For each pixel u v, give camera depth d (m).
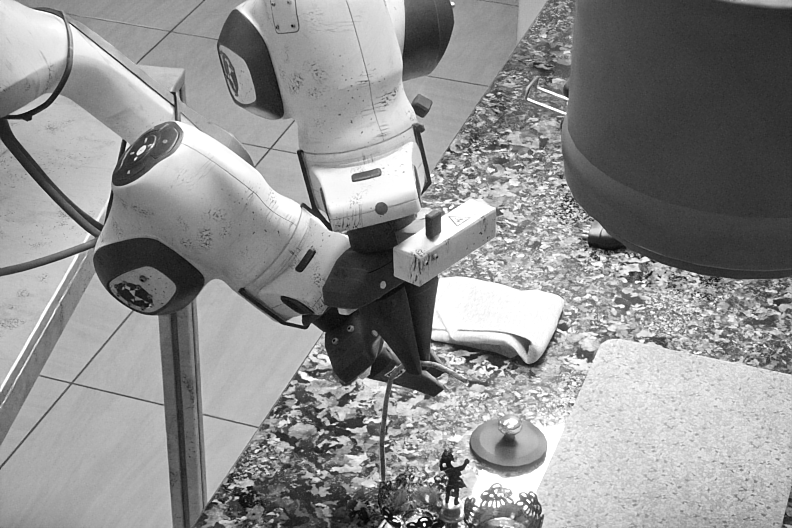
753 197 1.121
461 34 4.304
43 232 1.742
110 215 1.429
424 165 1.281
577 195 1.213
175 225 1.378
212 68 4.125
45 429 2.985
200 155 1.372
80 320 3.257
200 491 2.354
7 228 1.747
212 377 3.118
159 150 1.368
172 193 1.364
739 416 1.578
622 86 1.128
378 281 1.288
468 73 4.129
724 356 1.660
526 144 1.996
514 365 1.642
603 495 1.484
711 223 1.134
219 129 1.504
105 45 1.444
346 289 1.283
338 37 1.224
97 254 1.447
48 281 1.670
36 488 2.857
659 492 1.489
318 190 1.269
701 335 1.688
